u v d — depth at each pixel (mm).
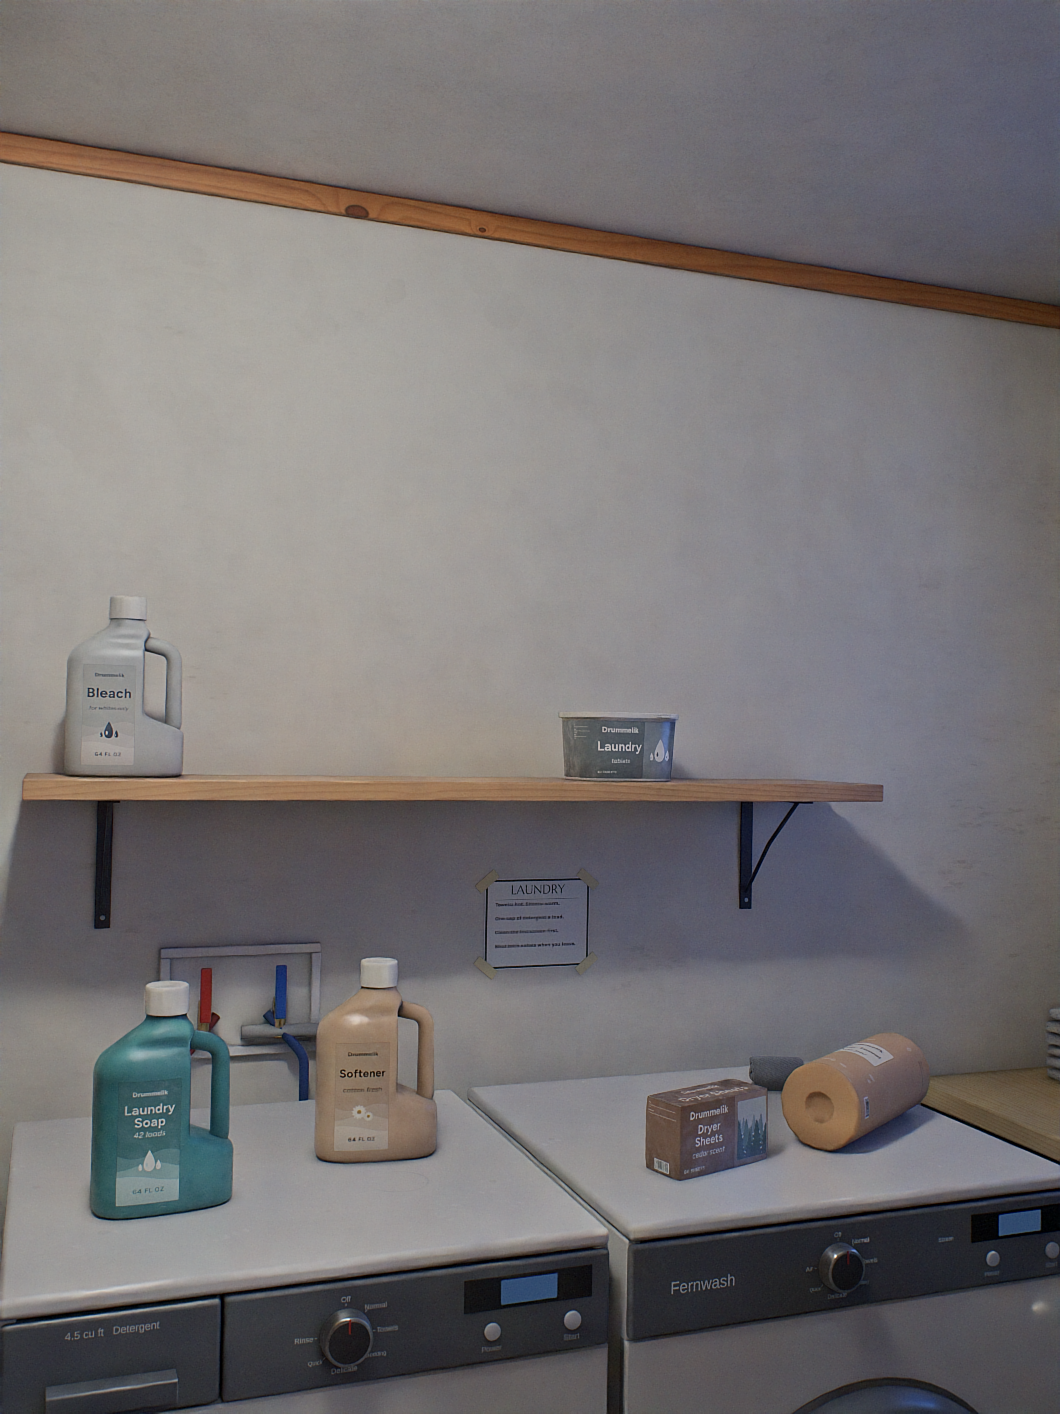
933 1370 1740
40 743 2066
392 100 1927
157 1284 1401
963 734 2676
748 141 2037
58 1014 2069
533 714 2353
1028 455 2745
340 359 2242
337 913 2225
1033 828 2734
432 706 2289
